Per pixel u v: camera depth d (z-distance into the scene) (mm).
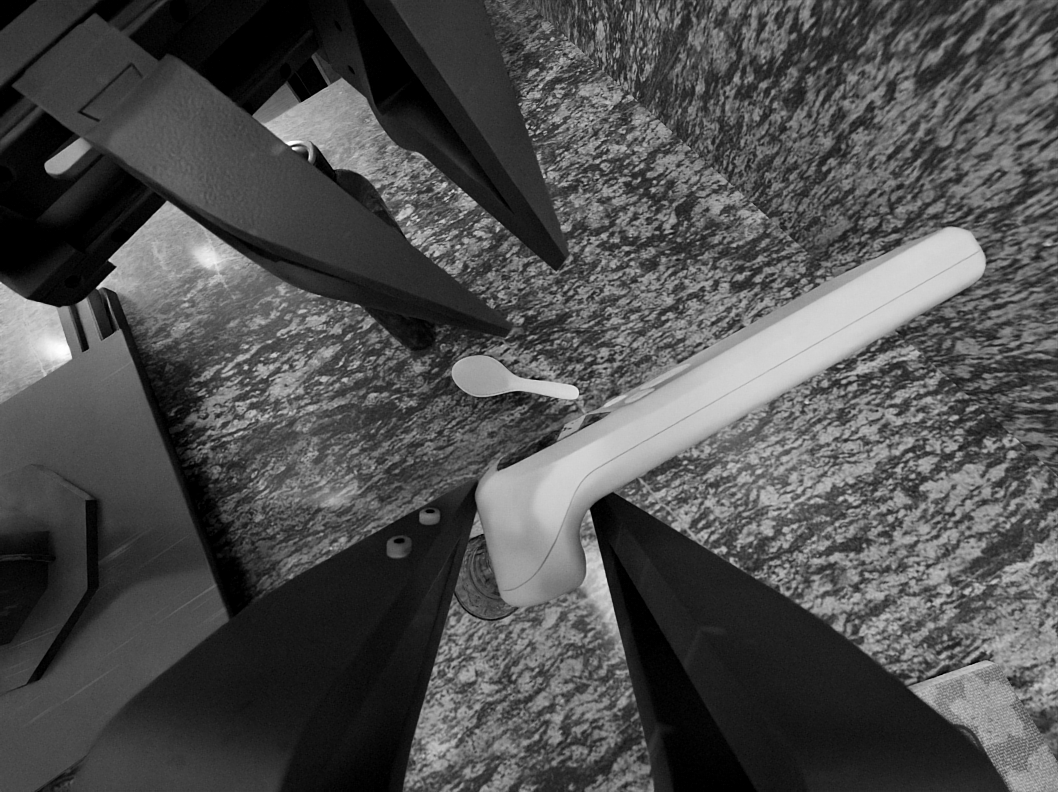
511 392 404
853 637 317
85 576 343
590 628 339
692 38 379
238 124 65
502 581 88
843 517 341
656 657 74
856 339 90
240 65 92
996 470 338
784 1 300
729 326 397
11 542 332
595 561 353
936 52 248
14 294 513
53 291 87
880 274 92
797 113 339
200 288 483
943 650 309
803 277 403
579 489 85
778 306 397
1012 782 275
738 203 433
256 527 395
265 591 377
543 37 533
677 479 364
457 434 398
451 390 411
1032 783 273
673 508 358
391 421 409
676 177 451
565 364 405
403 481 391
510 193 94
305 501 397
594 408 390
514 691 333
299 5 95
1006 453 340
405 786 323
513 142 87
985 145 254
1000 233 273
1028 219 257
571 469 85
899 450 350
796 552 338
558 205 458
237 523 398
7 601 321
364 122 527
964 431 348
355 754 63
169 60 61
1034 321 285
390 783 61
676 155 459
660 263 424
